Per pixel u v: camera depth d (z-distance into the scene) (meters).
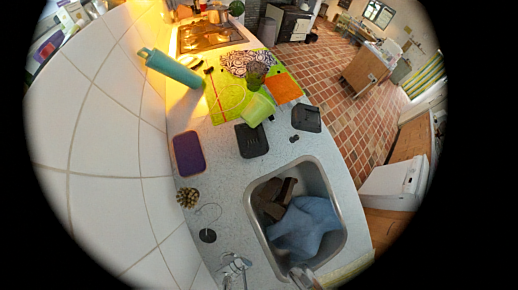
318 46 2.371
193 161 0.321
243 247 0.185
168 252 0.101
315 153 0.334
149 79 0.351
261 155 0.315
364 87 1.244
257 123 0.326
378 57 0.872
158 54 0.297
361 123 1.263
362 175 0.859
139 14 0.300
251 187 0.290
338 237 0.161
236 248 0.184
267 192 0.359
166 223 0.158
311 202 0.301
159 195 0.197
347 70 1.488
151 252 0.074
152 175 0.211
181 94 0.471
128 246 0.052
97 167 0.087
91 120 0.103
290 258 0.185
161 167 0.263
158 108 0.372
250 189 0.287
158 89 0.411
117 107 0.174
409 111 0.915
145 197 0.153
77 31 0.074
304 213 0.272
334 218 0.207
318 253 0.151
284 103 0.432
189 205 0.215
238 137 0.337
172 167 0.318
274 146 0.357
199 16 0.973
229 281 0.077
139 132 0.228
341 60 2.129
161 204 0.184
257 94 0.338
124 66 0.217
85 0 0.076
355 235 0.130
